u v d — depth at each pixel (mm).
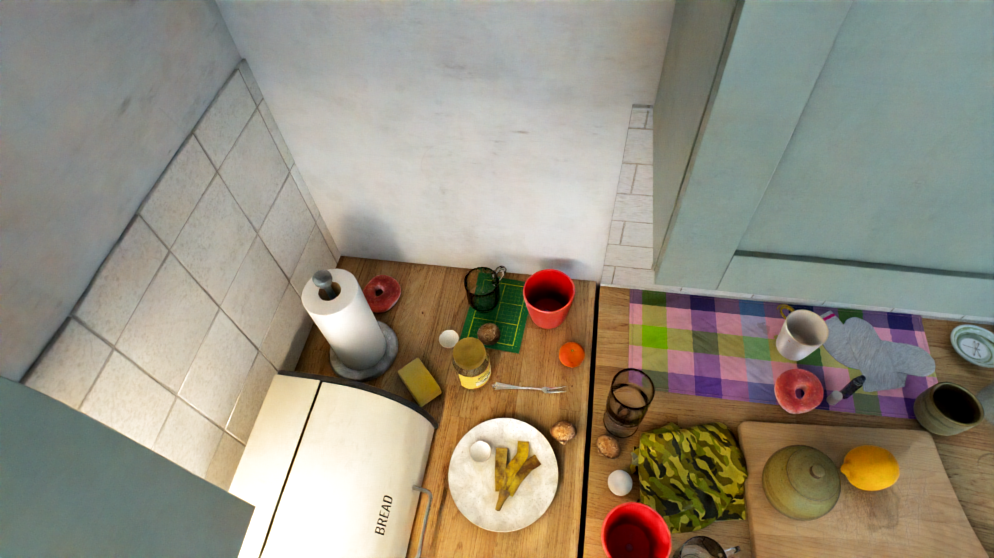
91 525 297
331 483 843
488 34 775
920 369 1070
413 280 1260
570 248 1152
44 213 562
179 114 747
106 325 647
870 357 1082
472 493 976
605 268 1178
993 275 547
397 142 975
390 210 1139
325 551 796
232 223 884
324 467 853
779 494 852
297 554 781
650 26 728
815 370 1087
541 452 1008
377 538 852
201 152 792
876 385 1046
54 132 564
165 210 731
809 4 353
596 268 1196
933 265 551
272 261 1015
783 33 373
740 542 916
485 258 1230
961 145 430
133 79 658
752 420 1037
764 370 1093
